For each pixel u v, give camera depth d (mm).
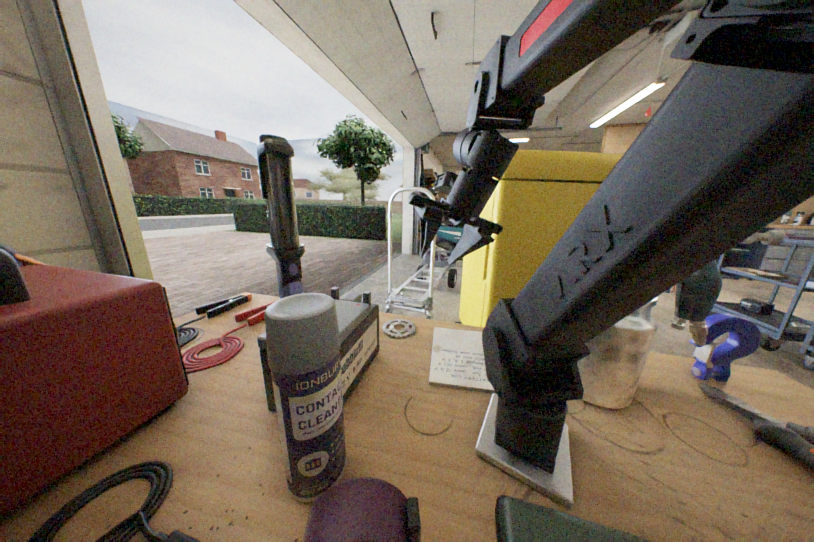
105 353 213
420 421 265
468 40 1802
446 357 369
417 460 225
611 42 159
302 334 156
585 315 148
